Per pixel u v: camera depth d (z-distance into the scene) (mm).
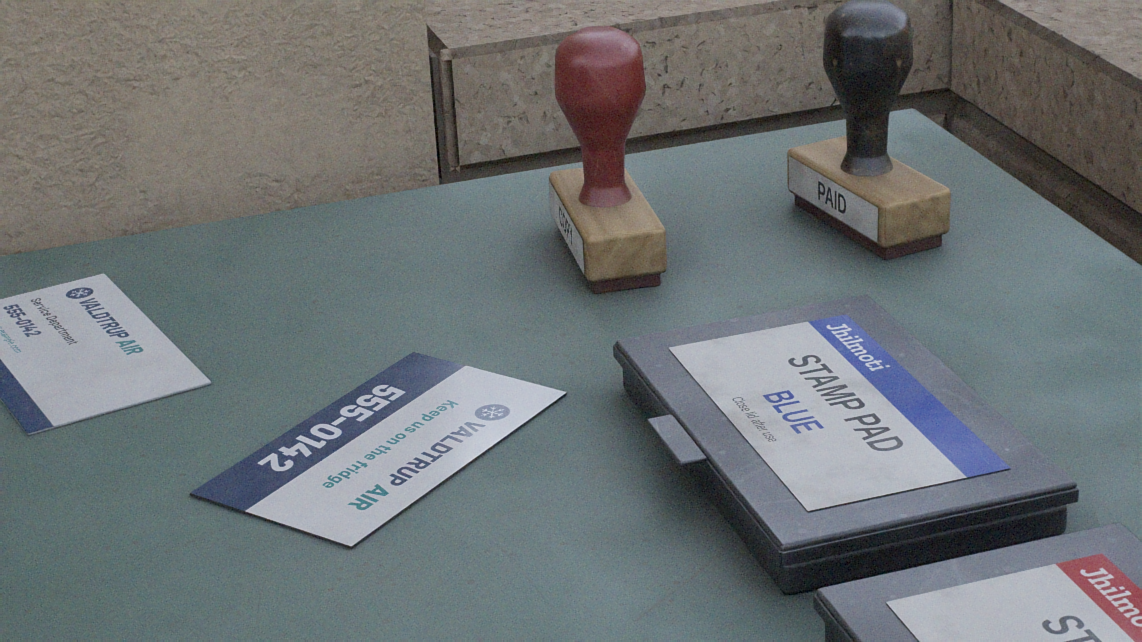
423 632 471
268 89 734
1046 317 597
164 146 731
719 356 552
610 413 559
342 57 738
